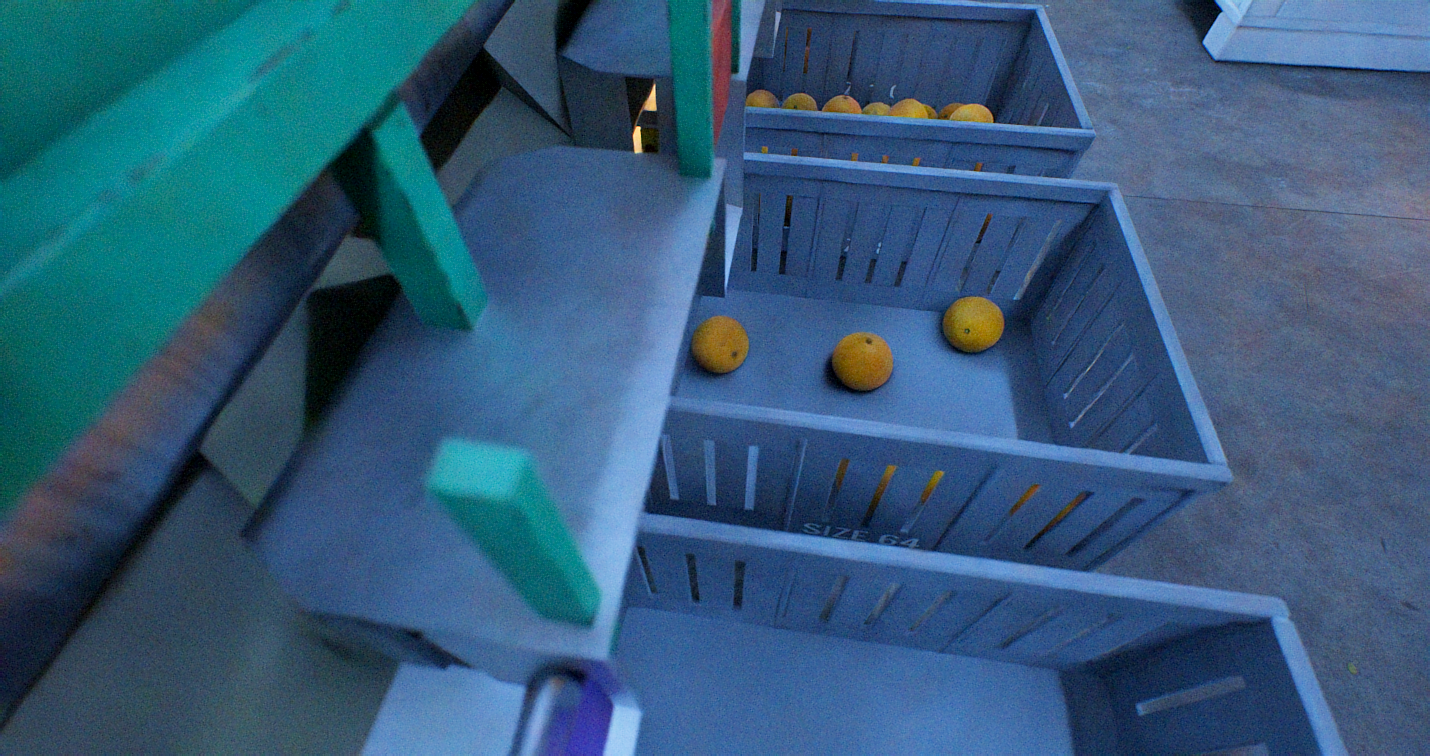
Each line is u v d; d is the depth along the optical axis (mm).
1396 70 1803
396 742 337
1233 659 458
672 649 638
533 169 475
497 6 488
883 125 817
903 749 582
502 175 470
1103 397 682
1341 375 1128
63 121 185
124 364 173
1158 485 507
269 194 214
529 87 670
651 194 454
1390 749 770
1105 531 593
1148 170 1520
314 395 384
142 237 174
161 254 179
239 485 372
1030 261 825
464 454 171
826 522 678
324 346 388
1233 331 1196
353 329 392
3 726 305
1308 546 931
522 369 354
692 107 421
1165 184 1484
